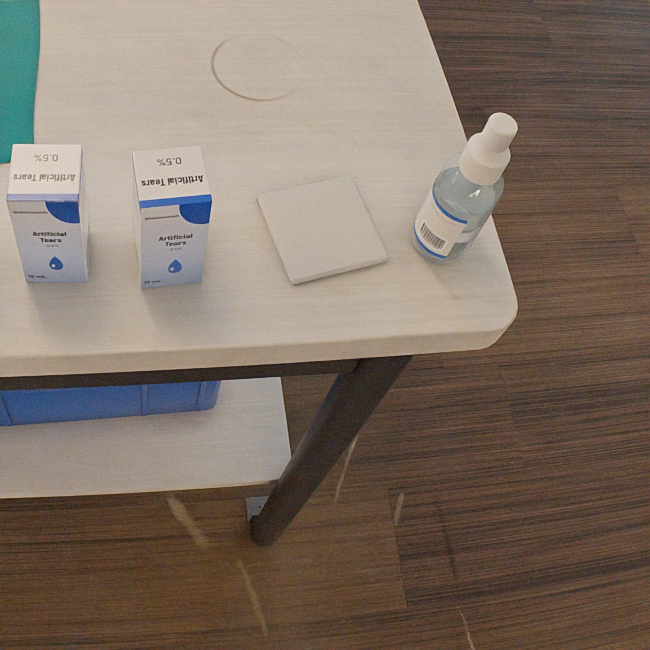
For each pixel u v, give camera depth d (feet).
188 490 3.728
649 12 5.762
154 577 3.509
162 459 3.072
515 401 4.032
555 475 3.828
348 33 1.813
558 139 4.987
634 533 3.674
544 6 5.677
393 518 3.695
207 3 1.840
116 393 2.910
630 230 4.644
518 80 5.241
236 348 1.401
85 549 3.558
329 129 1.659
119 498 3.691
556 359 4.168
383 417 3.961
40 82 1.687
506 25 5.527
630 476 3.831
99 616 3.405
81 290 1.436
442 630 3.424
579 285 4.419
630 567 3.583
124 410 3.071
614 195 4.777
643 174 4.884
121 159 1.591
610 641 3.394
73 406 2.977
